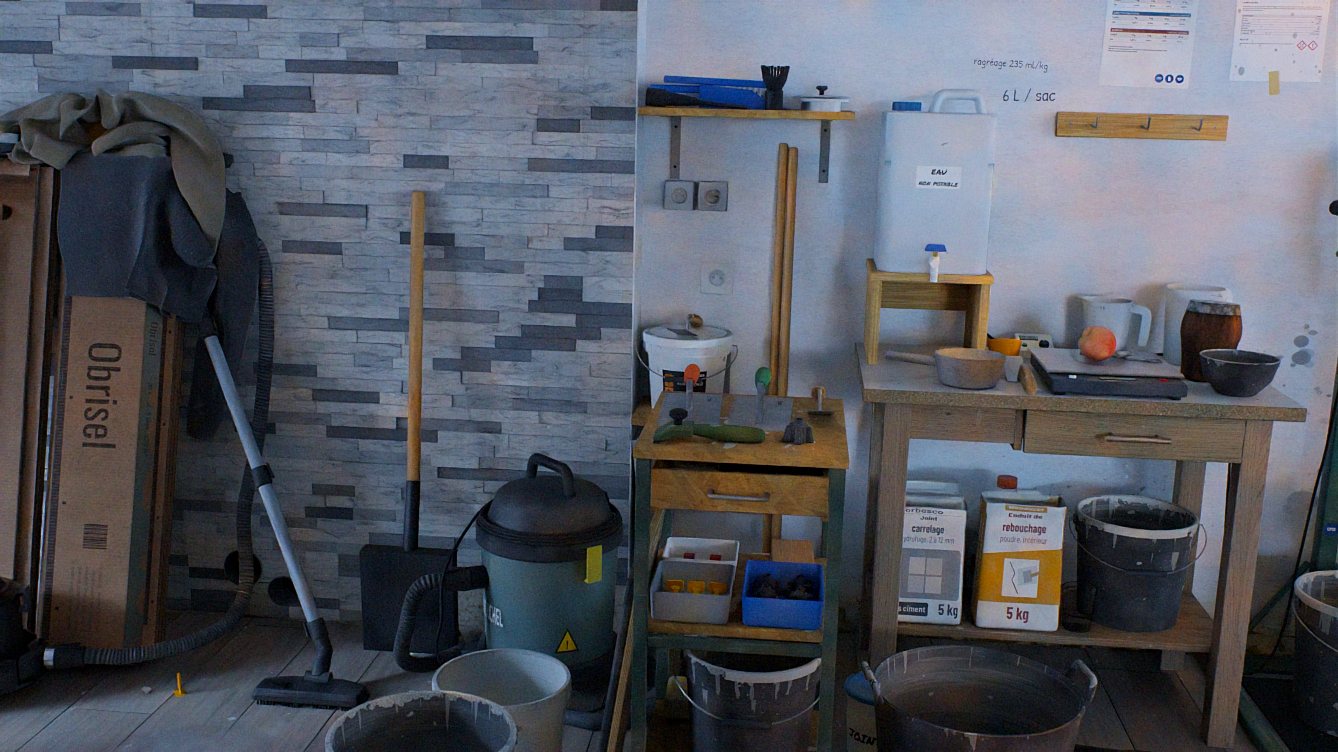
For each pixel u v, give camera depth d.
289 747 2.901
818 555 3.554
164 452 3.272
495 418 3.415
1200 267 3.291
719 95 3.102
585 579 3.053
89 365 3.235
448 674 2.743
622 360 3.346
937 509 3.030
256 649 3.396
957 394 2.848
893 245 3.054
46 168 3.297
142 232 3.183
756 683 2.472
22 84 3.361
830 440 2.436
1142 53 3.198
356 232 3.357
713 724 2.534
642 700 2.457
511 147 3.261
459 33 3.219
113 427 3.222
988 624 3.069
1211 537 3.430
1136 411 2.815
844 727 3.050
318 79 3.282
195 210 3.206
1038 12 3.205
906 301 3.306
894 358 2.915
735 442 2.405
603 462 3.417
